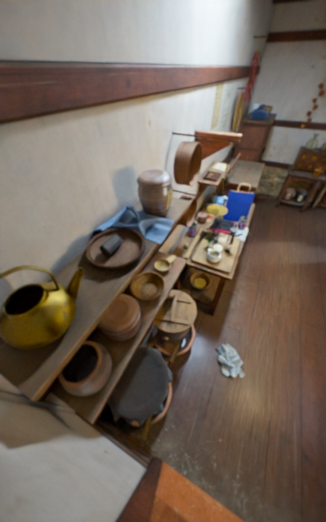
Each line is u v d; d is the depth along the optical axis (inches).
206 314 79.49
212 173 72.64
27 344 15.90
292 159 131.15
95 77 20.83
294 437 52.98
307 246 109.29
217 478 47.76
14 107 15.40
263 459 50.04
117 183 30.55
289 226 123.07
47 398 31.99
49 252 23.30
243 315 79.09
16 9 14.13
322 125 113.36
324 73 100.64
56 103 18.12
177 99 38.94
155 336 64.94
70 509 12.95
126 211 31.92
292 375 63.63
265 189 150.77
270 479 47.61
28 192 18.94
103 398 30.37
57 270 25.29
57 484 14.59
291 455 50.53
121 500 18.49
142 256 26.61
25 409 24.96
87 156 23.81
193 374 63.97
